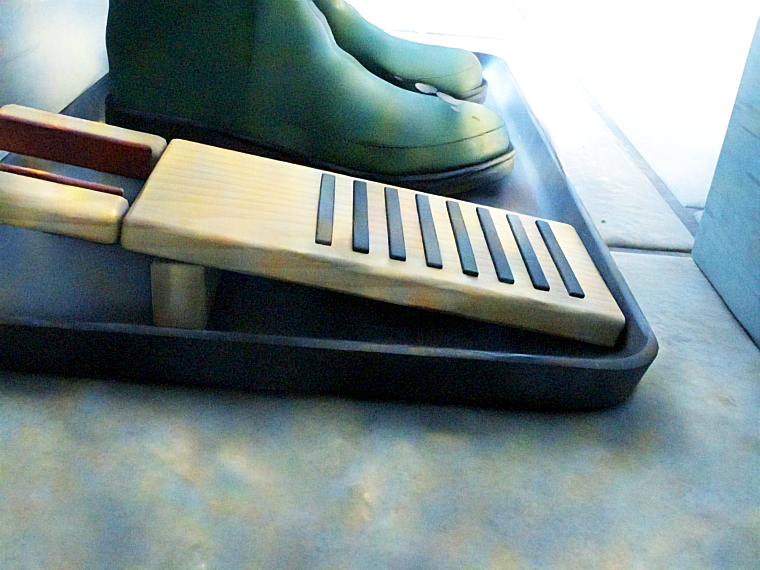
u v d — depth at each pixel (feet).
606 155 2.383
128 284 1.433
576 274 1.436
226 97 1.857
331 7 2.367
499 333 1.390
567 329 1.329
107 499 1.018
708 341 1.485
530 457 1.156
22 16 1.940
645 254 1.813
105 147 1.466
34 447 1.091
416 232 1.429
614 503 1.087
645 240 1.878
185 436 1.135
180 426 1.153
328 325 1.368
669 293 1.641
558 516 1.057
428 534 1.010
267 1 1.787
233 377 1.210
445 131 1.866
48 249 1.523
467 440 1.178
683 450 1.199
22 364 1.204
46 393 1.194
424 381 1.205
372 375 1.200
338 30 2.373
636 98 3.006
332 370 1.196
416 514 1.039
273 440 1.143
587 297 1.363
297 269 1.268
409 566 0.963
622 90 3.095
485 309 1.308
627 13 4.727
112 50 1.872
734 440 1.231
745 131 1.578
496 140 1.914
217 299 1.413
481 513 1.050
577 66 3.415
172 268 1.263
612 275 1.450
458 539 1.007
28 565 0.920
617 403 1.249
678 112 2.881
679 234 1.910
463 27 3.939
